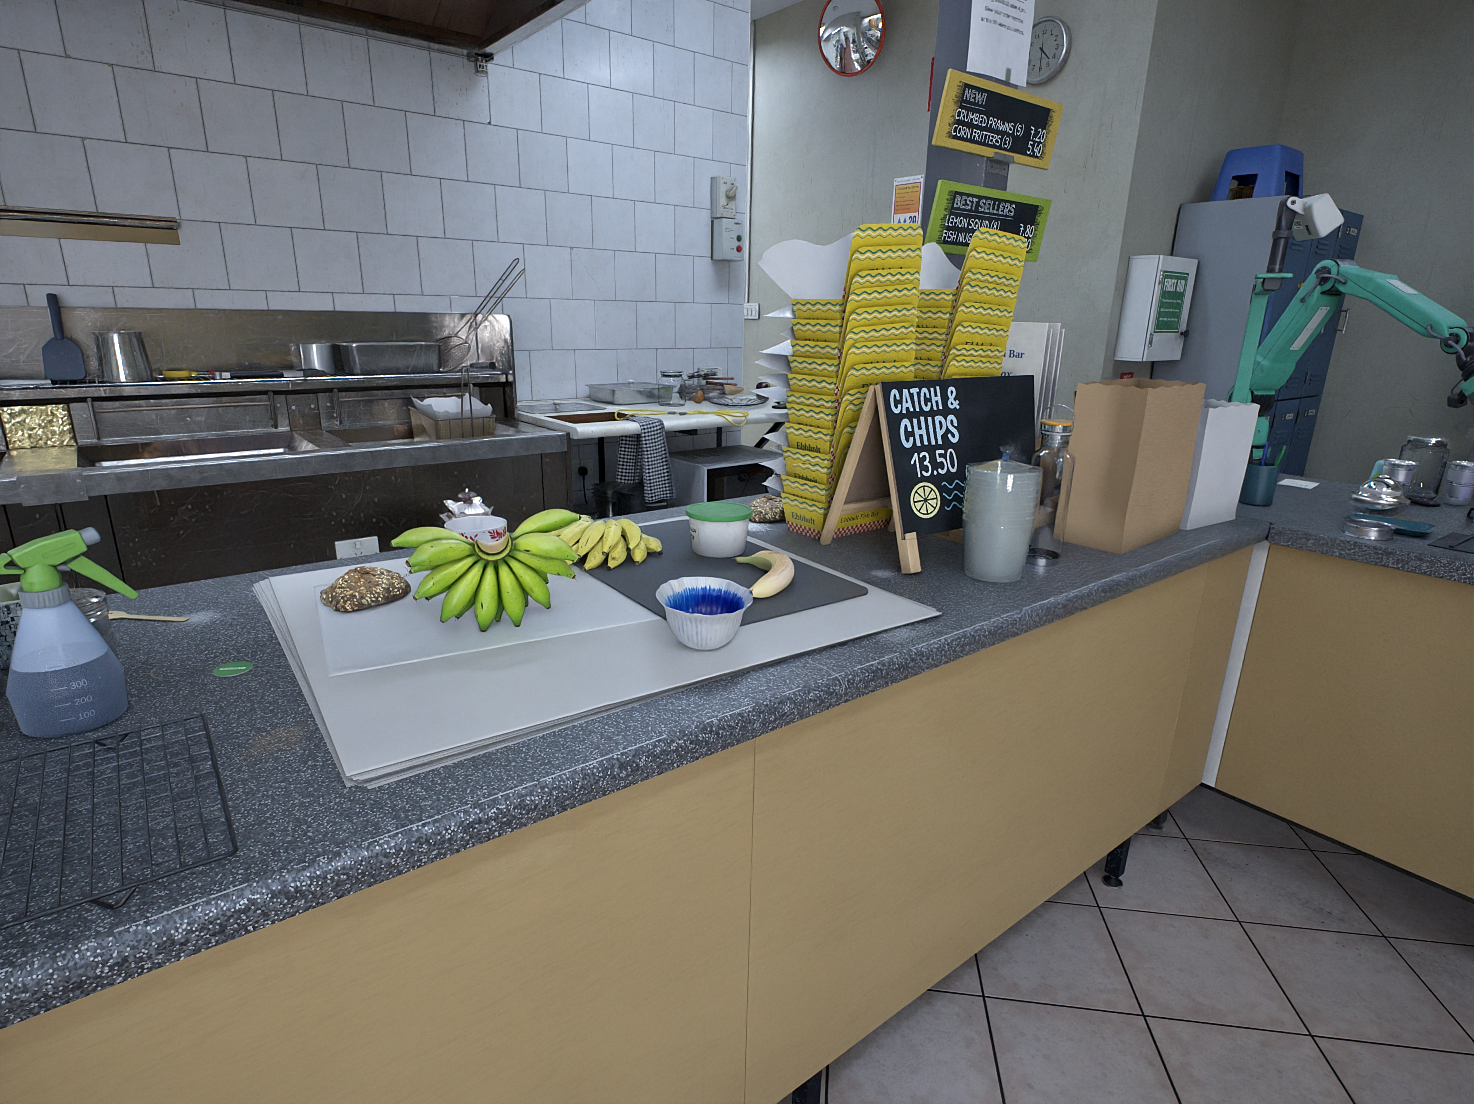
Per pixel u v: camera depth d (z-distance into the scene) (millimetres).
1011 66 1859
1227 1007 1579
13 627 911
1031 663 1281
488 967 768
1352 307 3959
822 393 1451
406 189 2843
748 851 964
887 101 4239
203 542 2084
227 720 824
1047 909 1832
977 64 1795
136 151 2373
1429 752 1591
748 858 967
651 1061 950
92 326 2396
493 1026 790
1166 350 3610
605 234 3346
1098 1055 1470
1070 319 3660
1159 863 1995
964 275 1556
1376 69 3734
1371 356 3933
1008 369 1791
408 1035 732
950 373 1601
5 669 926
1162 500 1546
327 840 643
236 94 2484
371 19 2647
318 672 920
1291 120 4022
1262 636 1795
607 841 822
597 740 802
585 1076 887
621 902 855
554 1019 837
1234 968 1674
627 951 879
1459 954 1723
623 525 1347
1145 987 1622
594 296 3385
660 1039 950
